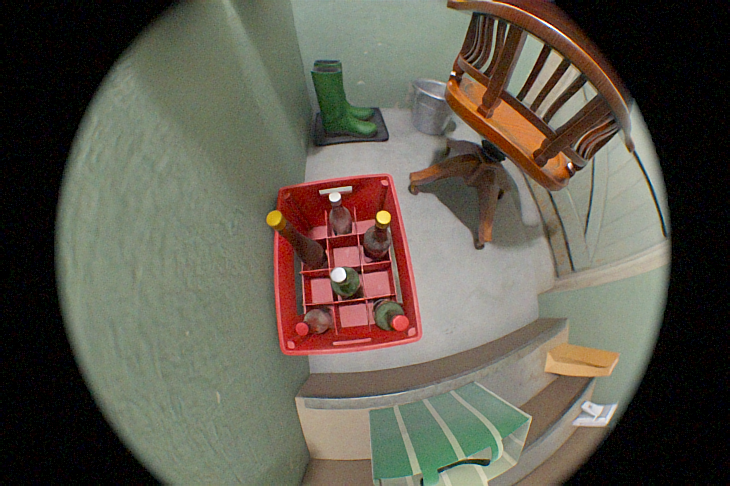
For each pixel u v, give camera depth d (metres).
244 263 0.277
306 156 0.766
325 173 0.745
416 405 0.321
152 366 0.061
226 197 0.229
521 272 0.621
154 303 0.089
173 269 0.123
